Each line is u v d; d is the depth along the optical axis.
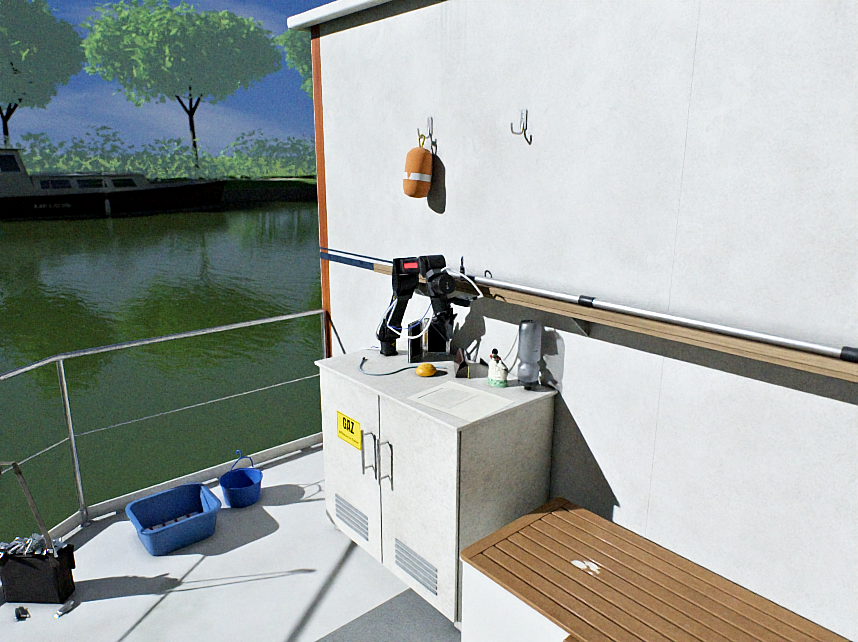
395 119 2.480
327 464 2.429
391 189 2.574
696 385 1.682
